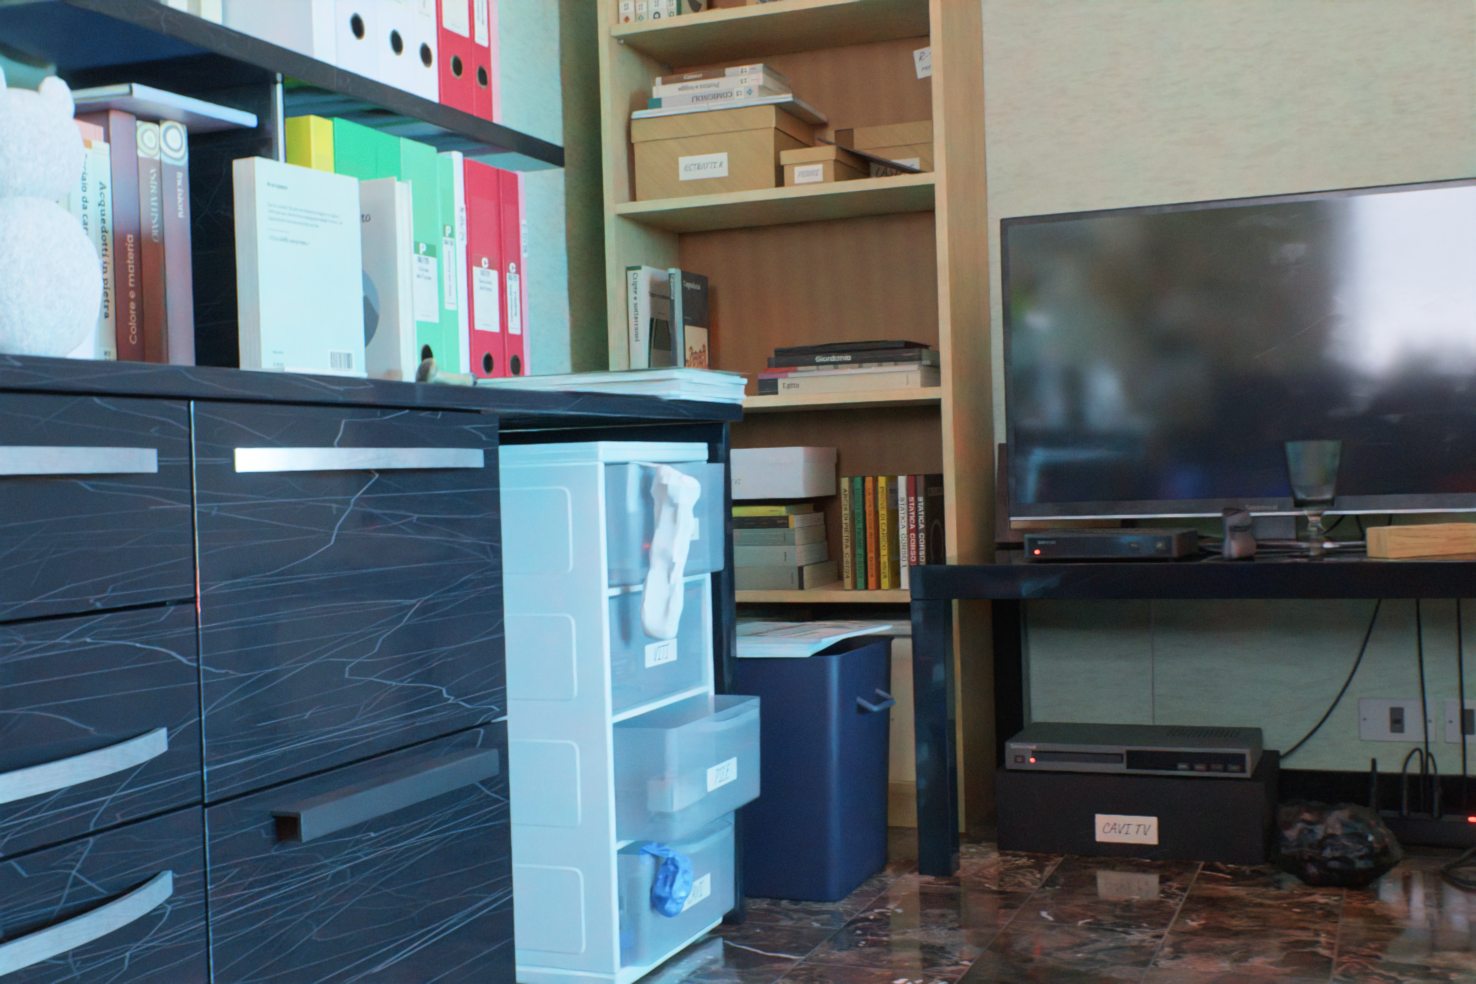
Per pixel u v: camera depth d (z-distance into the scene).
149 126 1.687
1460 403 2.442
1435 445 2.455
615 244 2.924
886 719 2.481
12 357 1.052
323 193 1.550
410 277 1.691
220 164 1.804
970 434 2.810
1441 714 2.718
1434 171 2.702
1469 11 2.678
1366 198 2.482
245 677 1.284
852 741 2.331
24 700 1.080
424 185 2.040
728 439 2.201
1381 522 2.744
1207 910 2.199
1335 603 2.774
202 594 1.240
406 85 2.009
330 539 1.388
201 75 1.745
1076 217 2.642
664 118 2.930
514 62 2.858
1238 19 2.809
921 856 2.435
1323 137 2.764
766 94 2.889
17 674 1.075
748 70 2.867
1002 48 2.958
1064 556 2.402
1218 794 2.453
